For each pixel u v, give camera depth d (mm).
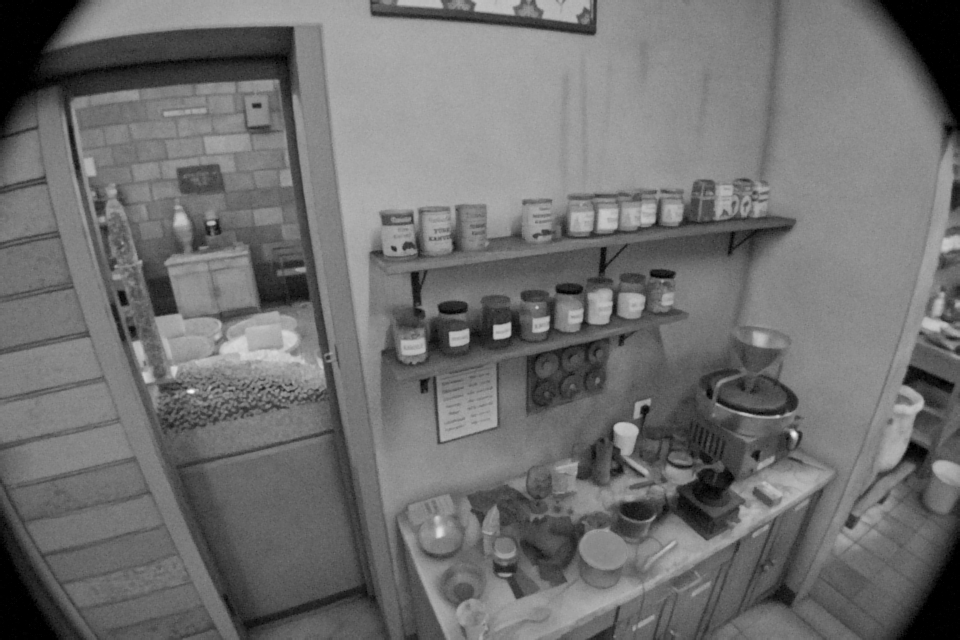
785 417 1520
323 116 1029
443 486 1578
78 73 1011
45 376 1112
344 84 1026
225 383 1542
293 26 941
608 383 1746
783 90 1555
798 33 1439
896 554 2061
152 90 4950
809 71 1446
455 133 1175
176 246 5684
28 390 1097
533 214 1199
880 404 1460
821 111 1446
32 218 985
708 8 1354
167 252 5658
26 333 1057
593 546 1251
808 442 1732
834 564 2081
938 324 2734
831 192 1484
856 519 2239
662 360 1834
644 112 1392
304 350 4784
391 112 1092
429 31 1058
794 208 1626
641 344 1748
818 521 1725
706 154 1558
